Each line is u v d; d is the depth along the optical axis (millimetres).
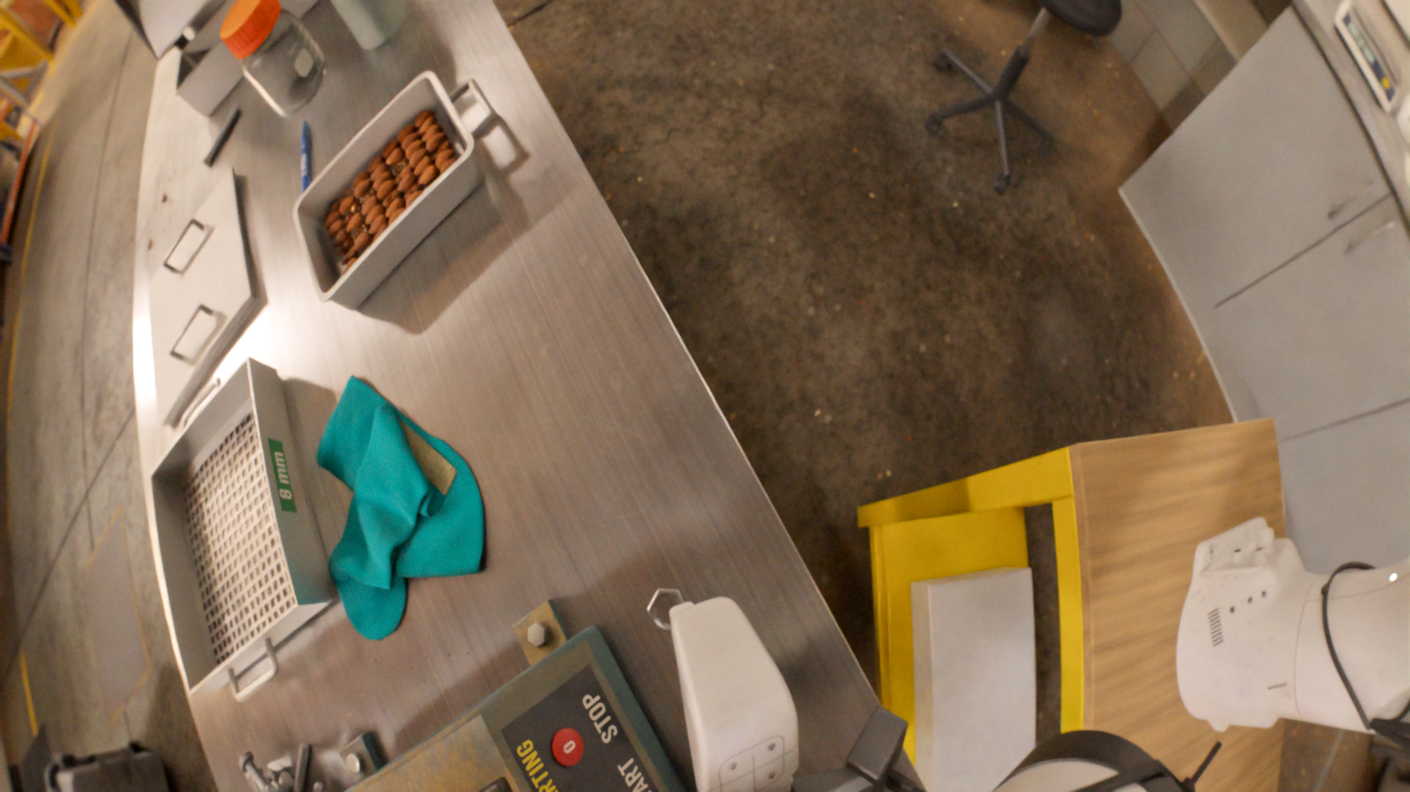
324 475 431
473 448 433
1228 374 1148
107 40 1982
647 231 1303
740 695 223
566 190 478
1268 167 729
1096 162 1342
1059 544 415
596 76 1408
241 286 460
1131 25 1325
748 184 1323
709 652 240
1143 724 336
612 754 315
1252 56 639
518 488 426
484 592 410
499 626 405
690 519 419
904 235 1290
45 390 1319
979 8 1463
